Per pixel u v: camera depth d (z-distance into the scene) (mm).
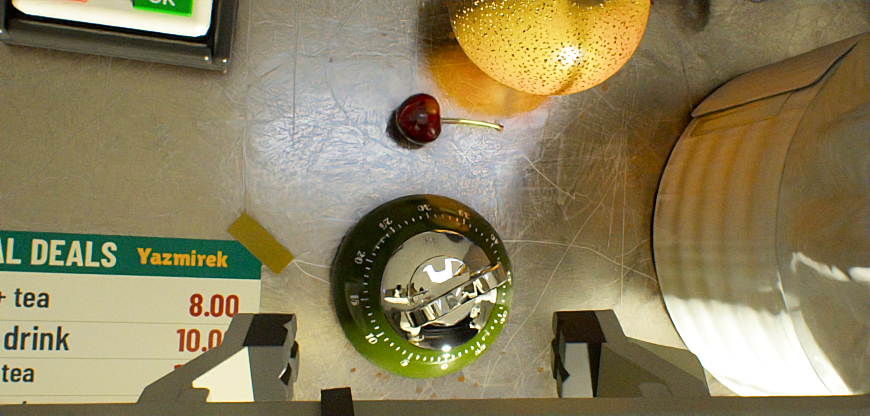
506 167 390
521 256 389
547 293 392
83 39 325
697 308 375
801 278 303
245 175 359
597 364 175
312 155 367
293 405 138
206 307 351
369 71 375
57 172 340
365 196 372
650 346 334
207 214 354
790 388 340
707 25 421
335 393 140
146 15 323
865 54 268
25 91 338
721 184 352
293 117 365
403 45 380
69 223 340
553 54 321
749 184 331
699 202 366
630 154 406
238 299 355
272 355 173
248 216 357
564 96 399
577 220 397
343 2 374
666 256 392
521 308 388
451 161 383
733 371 379
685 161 391
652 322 405
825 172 279
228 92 359
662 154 411
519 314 387
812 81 322
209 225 354
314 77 369
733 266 338
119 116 347
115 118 346
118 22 324
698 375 301
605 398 140
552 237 394
